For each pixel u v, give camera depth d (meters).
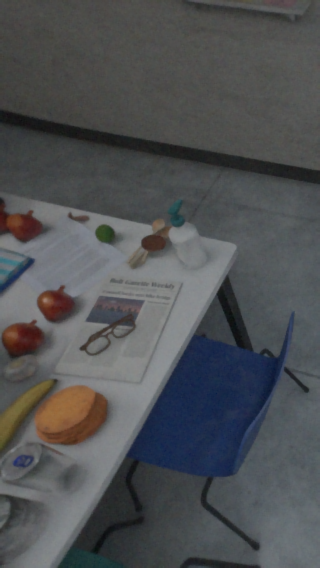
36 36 2.313
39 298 1.062
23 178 2.592
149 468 1.581
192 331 1.086
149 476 1.565
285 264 2.137
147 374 1.007
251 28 1.902
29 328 1.027
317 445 1.607
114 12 2.058
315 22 1.801
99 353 1.038
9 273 1.180
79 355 1.037
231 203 2.417
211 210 2.388
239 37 1.950
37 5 2.181
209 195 2.462
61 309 1.069
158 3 1.953
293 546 1.421
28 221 1.235
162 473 1.569
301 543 1.425
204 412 1.257
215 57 2.063
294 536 1.437
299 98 2.097
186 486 1.540
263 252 2.190
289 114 2.185
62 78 2.465
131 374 1.002
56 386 0.998
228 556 1.413
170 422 1.237
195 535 1.451
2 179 2.587
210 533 1.452
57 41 2.289
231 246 1.240
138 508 1.471
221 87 2.182
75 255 1.237
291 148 2.350
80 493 0.863
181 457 1.177
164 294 1.137
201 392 1.293
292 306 1.984
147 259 1.220
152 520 1.483
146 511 1.500
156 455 1.179
